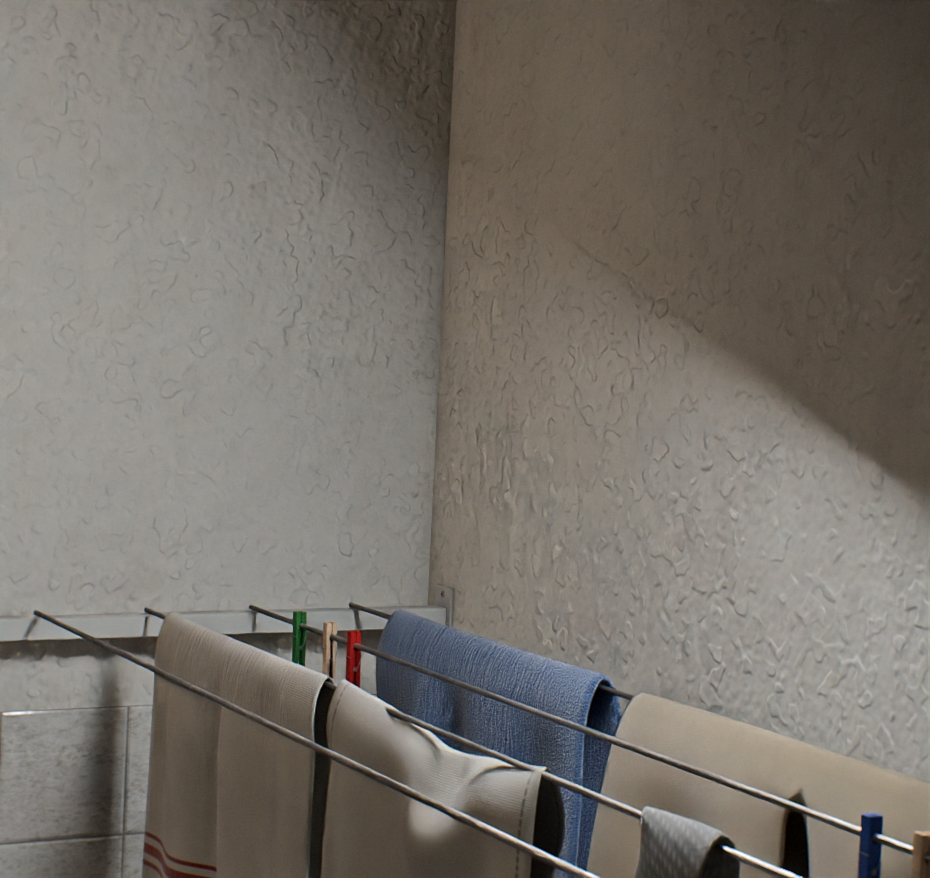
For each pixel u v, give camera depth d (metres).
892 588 1.910
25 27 2.381
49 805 2.467
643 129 2.270
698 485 2.174
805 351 2.023
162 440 2.498
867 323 1.944
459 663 2.298
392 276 2.625
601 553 2.332
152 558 2.504
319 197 2.569
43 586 2.442
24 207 2.396
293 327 2.567
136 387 2.477
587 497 2.359
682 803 1.917
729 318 2.131
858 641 1.950
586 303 2.366
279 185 2.543
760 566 2.081
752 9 2.103
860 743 1.946
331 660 2.319
